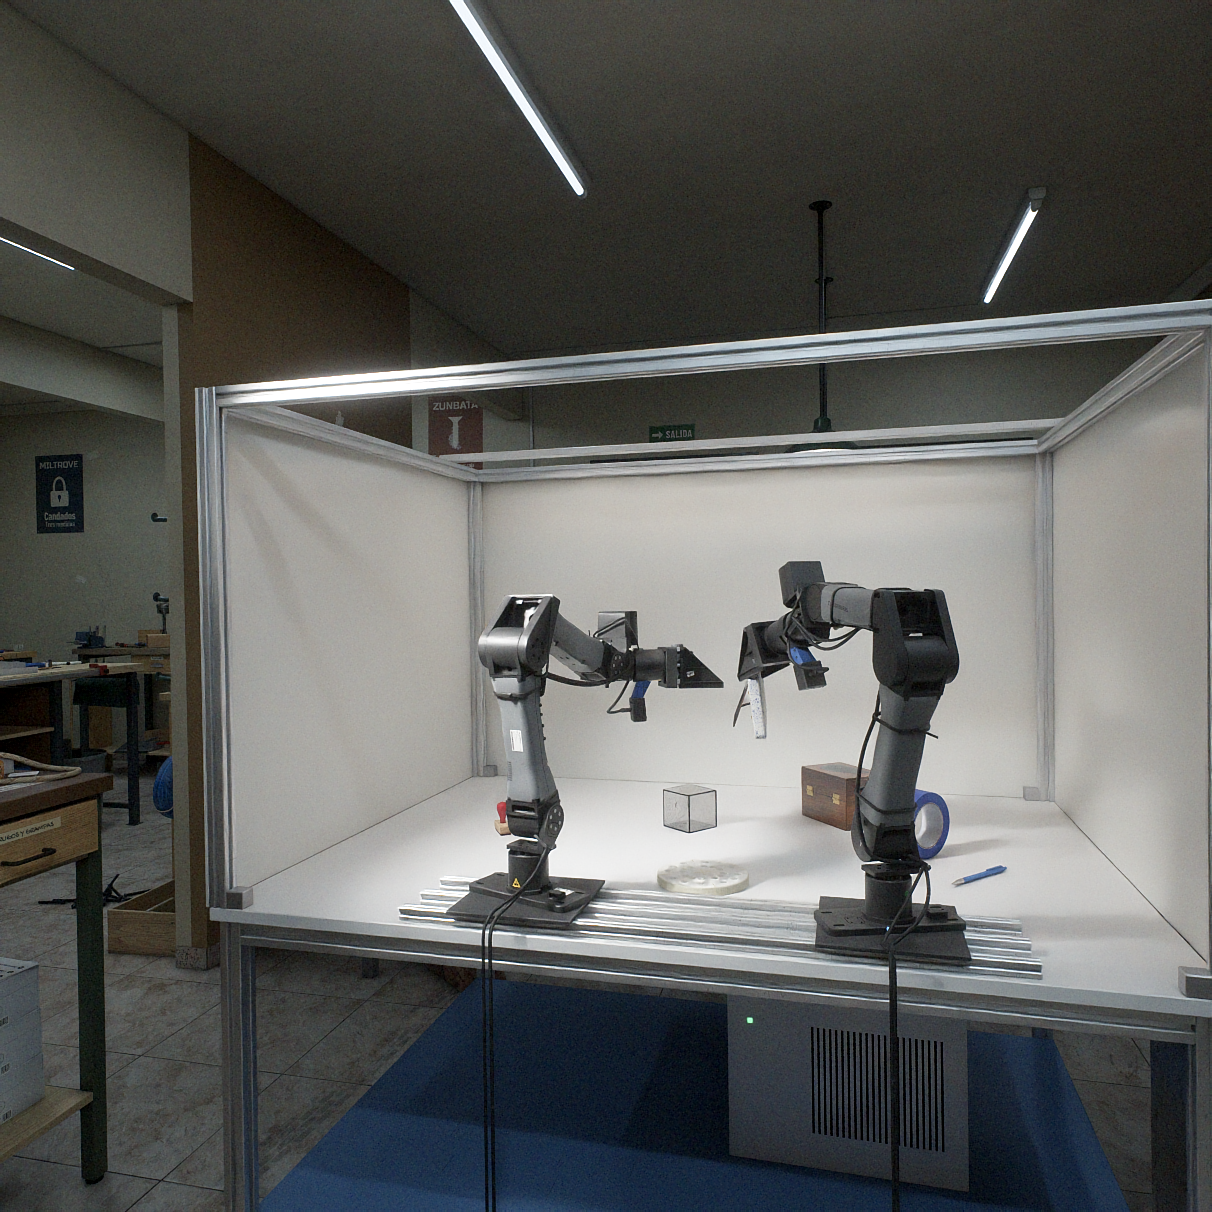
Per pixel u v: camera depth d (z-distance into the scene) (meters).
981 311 5.030
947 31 2.497
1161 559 1.310
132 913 3.160
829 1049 1.568
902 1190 1.520
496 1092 1.832
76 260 2.605
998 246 4.074
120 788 5.931
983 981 1.118
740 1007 1.607
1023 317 1.091
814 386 5.613
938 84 2.757
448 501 2.266
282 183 3.350
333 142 3.052
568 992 2.282
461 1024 2.122
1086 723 1.739
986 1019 1.128
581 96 2.790
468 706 2.372
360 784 1.850
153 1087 2.305
